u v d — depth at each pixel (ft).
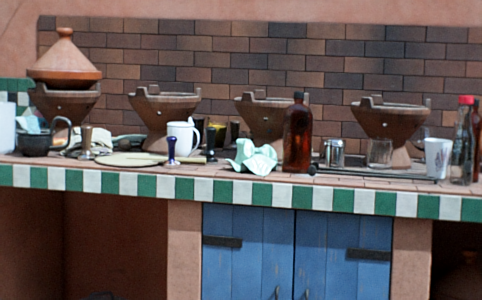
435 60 7.389
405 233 5.734
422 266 5.736
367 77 7.549
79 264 8.503
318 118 7.703
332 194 5.738
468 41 7.306
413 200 5.612
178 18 7.922
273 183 5.829
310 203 5.779
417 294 5.769
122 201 8.301
